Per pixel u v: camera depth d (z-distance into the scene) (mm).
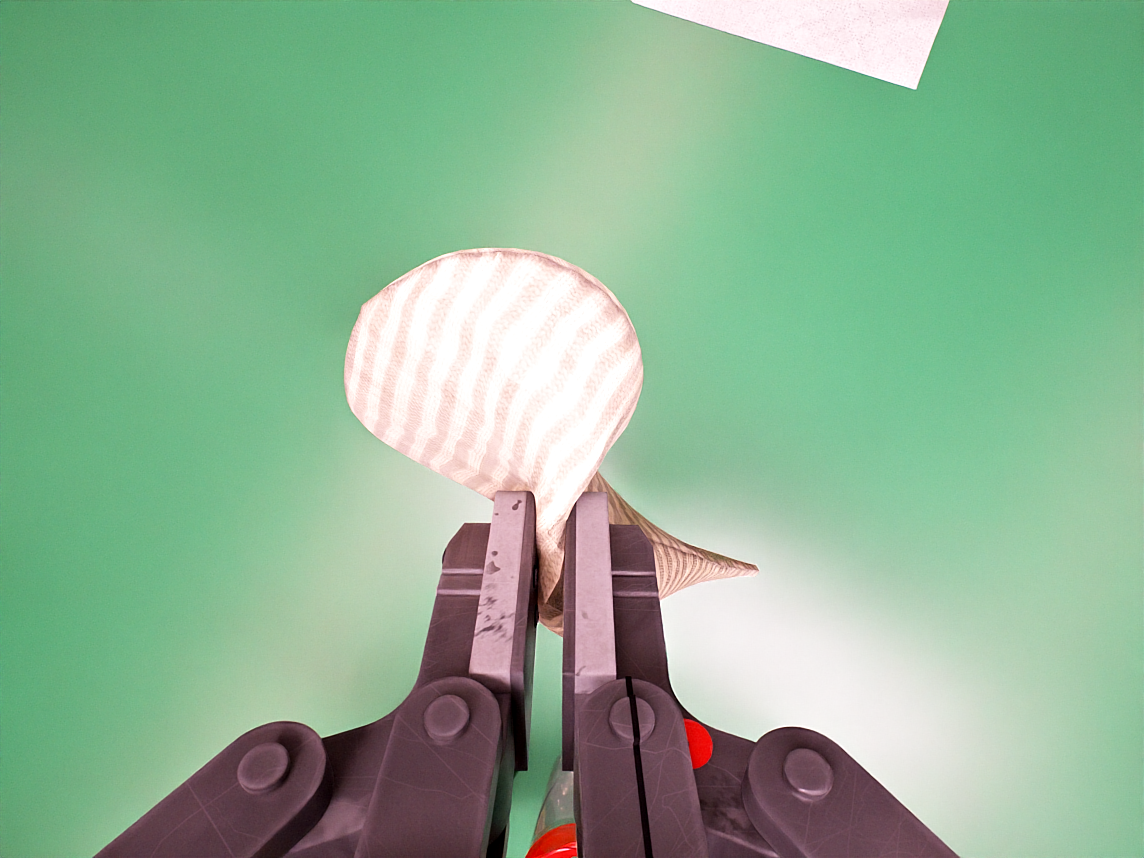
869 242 501
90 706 518
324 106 540
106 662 519
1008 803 465
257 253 535
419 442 128
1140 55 496
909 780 471
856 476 489
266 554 516
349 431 519
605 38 527
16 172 555
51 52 561
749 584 489
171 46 553
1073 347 484
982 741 470
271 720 507
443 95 533
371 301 111
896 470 487
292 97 542
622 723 78
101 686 518
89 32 560
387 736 84
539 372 102
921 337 493
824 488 490
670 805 72
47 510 532
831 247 502
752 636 486
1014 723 469
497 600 95
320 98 541
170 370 533
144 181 546
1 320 547
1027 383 485
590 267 514
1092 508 476
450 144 530
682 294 508
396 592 507
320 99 541
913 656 477
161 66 553
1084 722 466
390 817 71
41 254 548
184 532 522
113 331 539
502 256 103
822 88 512
